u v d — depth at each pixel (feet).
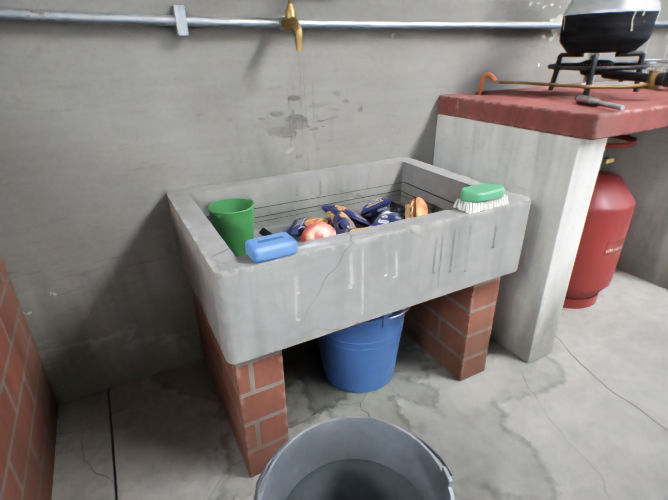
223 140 3.769
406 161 4.585
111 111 3.293
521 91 4.877
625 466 3.367
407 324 4.782
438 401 3.948
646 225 5.775
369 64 4.166
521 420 3.754
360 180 4.425
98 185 3.439
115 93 3.263
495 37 4.773
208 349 3.960
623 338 4.786
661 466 3.372
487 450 3.481
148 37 3.232
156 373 4.317
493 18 4.664
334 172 4.240
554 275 4.014
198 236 2.818
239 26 3.405
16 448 2.688
